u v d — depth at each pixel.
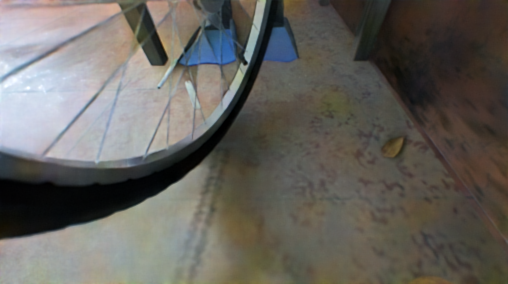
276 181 0.310
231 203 0.288
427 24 0.360
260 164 0.332
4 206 0.102
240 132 0.383
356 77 0.502
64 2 0.100
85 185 0.147
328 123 0.394
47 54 0.117
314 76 0.510
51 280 0.231
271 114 0.416
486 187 0.266
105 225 0.272
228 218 0.274
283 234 0.258
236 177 0.317
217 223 0.270
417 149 0.345
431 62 0.353
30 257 0.248
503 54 0.244
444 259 0.235
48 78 0.537
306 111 0.420
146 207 0.287
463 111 0.296
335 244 0.249
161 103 0.451
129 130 0.395
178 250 0.249
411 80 0.402
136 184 0.194
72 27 0.800
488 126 0.262
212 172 0.324
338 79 0.498
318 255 0.241
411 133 0.370
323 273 0.229
